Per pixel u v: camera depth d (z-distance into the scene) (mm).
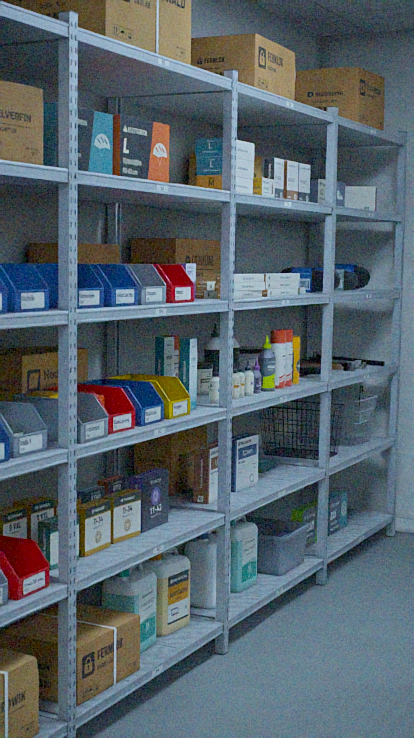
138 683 3531
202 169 4080
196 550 4206
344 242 5987
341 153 5954
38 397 3227
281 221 5621
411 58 5742
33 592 3037
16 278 3064
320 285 5018
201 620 4084
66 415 3087
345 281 5397
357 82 5090
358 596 4807
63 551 3130
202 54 4162
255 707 3602
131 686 3493
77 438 3182
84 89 3908
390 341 5918
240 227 5201
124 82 3738
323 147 5804
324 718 3523
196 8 4696
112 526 3566
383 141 5471
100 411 3313
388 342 5924
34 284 3039
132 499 3643
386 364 5758
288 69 4377
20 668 3004
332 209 4793
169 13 3506
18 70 3527
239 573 4423
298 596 4795
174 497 4284
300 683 3811
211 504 4172
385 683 3822
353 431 6054
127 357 4361
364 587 4941
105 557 3415
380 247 5900
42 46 3117
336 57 5922
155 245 4197
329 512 5346
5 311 2856
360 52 5861
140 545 3563
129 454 4418
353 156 5925
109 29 3230
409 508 5948
